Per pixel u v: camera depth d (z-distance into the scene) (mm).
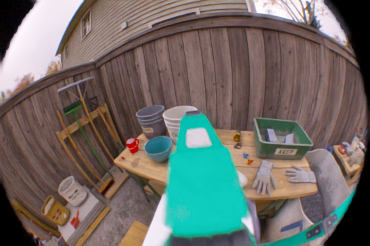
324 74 337
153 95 1159
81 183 1109
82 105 1200
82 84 1147
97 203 884
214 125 1066
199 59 823
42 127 642
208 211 72
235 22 545
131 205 1118
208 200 81
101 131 1542
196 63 849
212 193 86
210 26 634
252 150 685
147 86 1134
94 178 1350
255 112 846
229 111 944
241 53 673
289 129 657
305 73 472
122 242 641
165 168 688
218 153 124
